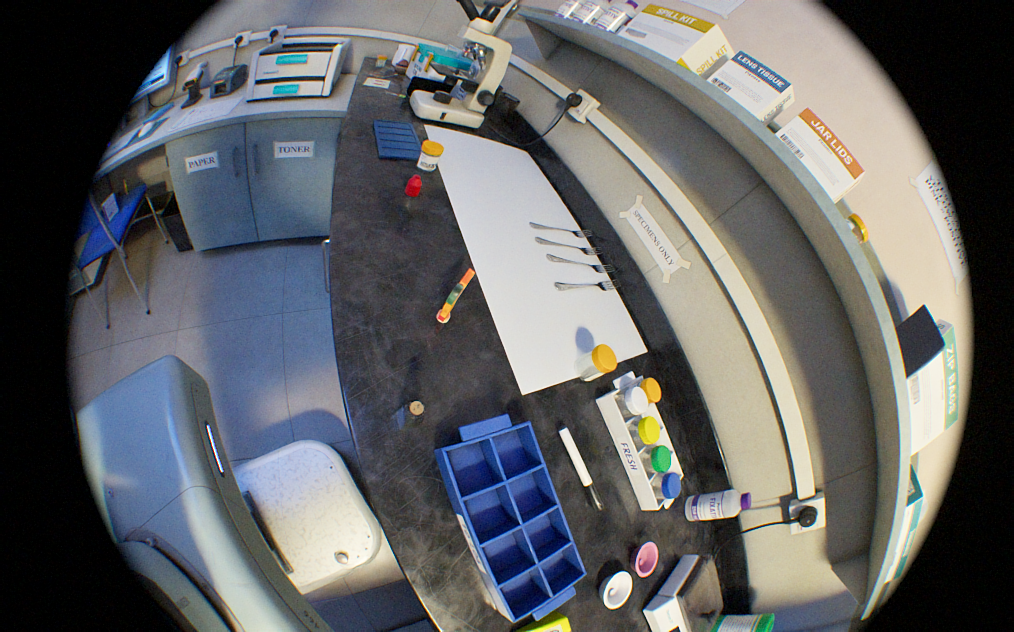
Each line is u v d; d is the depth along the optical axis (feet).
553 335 1.417
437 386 0.984
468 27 1.210
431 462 0.844
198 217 1.739
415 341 1.018
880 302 0.362
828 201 0.478
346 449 2.800
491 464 0.891
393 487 0.740
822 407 0.918
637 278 1.889
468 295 1.254
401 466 0.786
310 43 1.402
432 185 1.495
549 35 1.775
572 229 2.104
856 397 0.713
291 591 0.313
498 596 0.626
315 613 0.328
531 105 2.479
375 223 1.155
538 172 2.373
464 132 2.098
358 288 0.979
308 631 0.232
